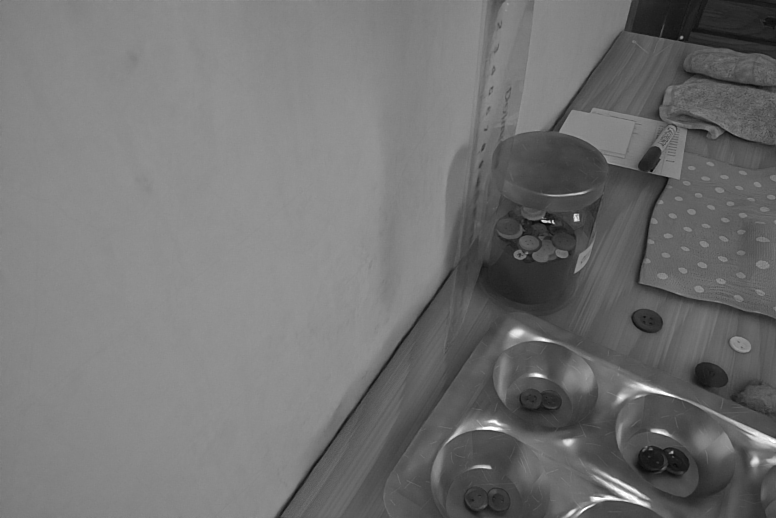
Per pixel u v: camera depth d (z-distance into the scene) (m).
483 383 0.386
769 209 0.539
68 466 0.195
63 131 0.153
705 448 0.369
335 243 0.307
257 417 0.297
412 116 0.337
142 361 0.209
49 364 0.174
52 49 0.144
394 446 0.386
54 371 0.177
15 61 0.137
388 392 0.416
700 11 1.809
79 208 0.165
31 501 0.186
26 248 0.155
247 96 0.210
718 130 0.639
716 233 0.520
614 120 0.651
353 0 0.248
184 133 0.190
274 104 0.225
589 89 0.728
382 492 0.363
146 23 0.164
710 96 0.659
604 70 0.764
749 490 0.331
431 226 0.429
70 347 0.179
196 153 0.198
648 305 0.470
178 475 0.253
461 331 0.454
